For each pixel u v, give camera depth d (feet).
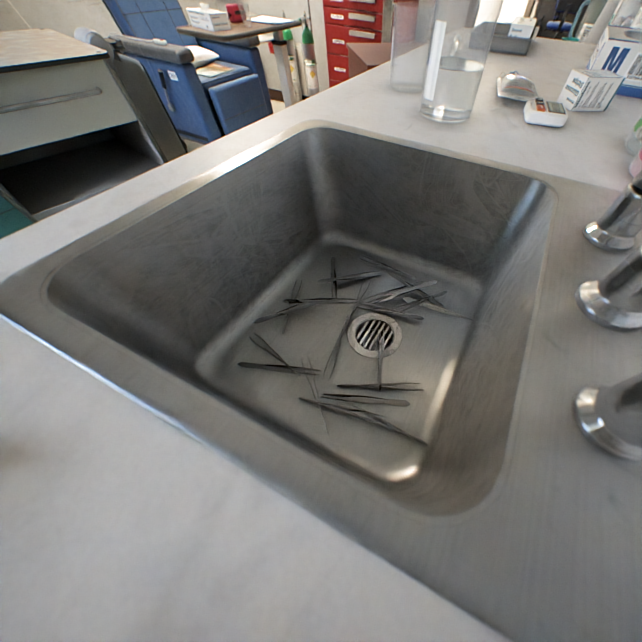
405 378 1.109
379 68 1.814
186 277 0.923
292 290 1.337
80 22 6.428
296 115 1.260
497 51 2.269
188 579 0.338
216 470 0.409
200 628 0.315
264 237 1.176
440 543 0.364
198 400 0.463
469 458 0.568
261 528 0.371
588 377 0.519
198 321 1.029
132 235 0.741
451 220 1.243
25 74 1.979
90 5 6.460
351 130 1.169
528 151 1.132
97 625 0.313
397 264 1.505
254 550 0.357
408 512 0.384
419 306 1.337
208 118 6.168
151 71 5.717
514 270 0.985
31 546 0.350
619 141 1.238
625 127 1.348
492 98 1.534
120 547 0.353
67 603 0.322
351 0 5.892
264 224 1.150
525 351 0.549
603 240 0.743
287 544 0.362
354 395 1.040
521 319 0.662
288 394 1.049
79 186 2.654
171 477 0.401
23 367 0.491
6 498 0.378
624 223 0.700
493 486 0.411
